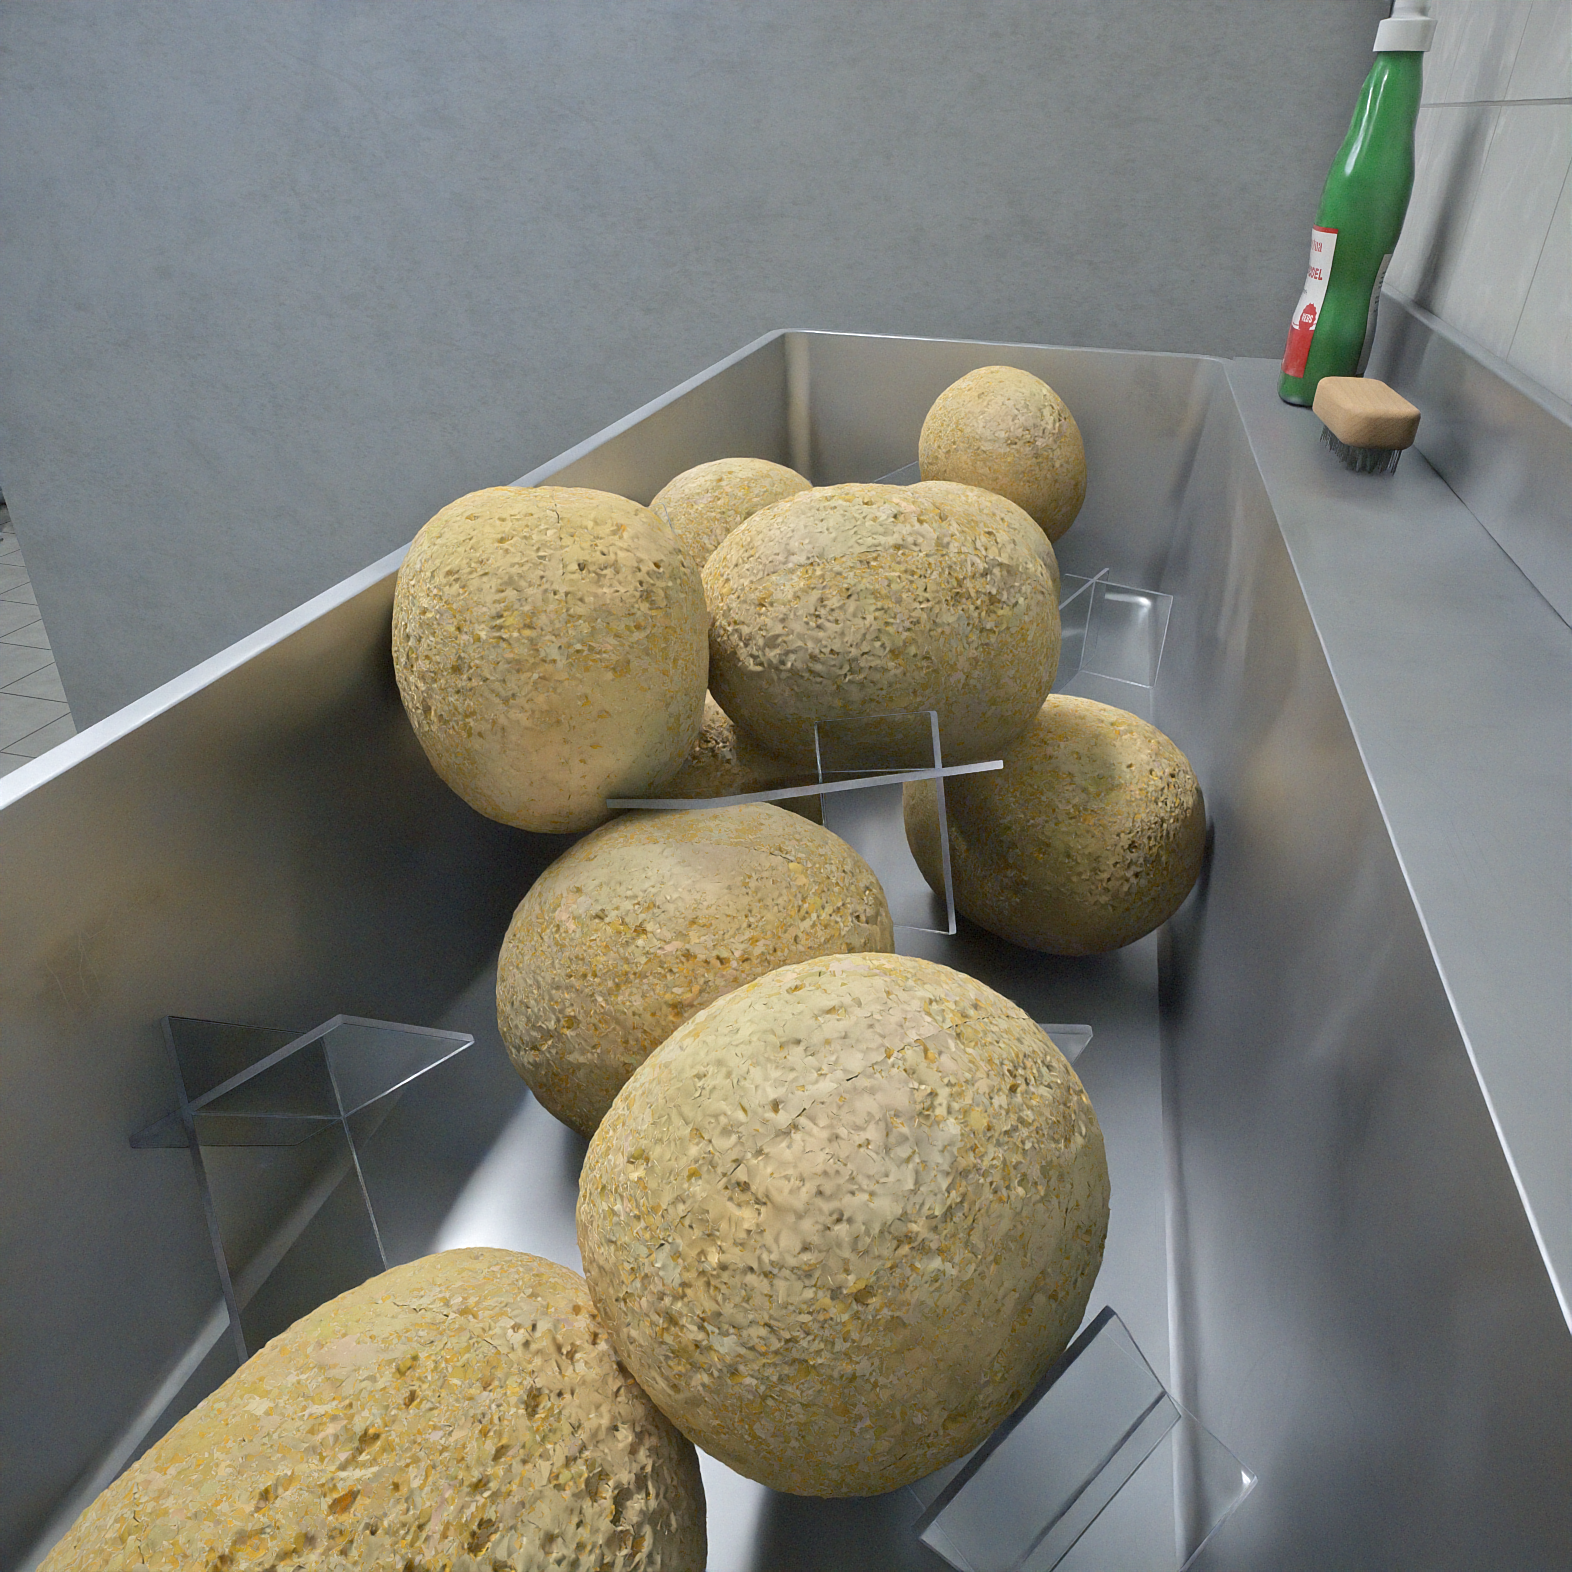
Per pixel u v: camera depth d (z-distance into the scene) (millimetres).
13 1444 325
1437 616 449
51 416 1528
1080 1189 273
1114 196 1119
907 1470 263
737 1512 348
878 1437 247
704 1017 283
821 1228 237
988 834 532
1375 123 699
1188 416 946
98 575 1632
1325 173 1070
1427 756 349
